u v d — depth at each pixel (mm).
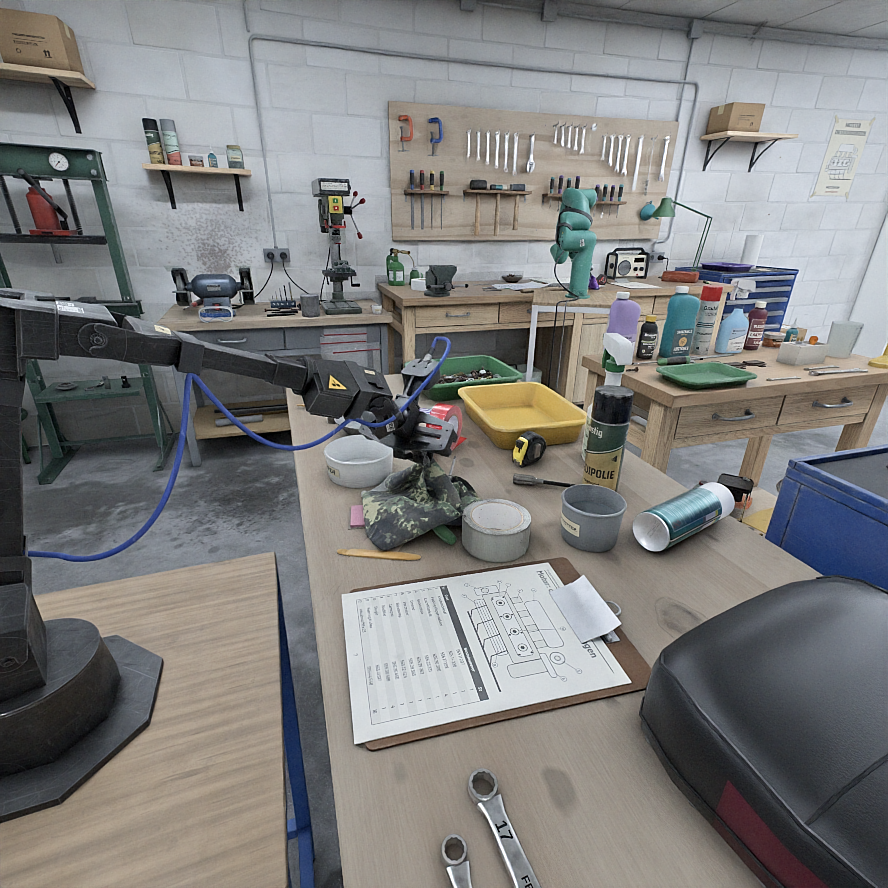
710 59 3422
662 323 3351
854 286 4608
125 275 2579
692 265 3997
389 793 450
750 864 404
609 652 590
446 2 2845
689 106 3498
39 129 2536
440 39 2900
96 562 2065
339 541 787
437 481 820
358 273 3237
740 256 4106
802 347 1742
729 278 3545
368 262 3230
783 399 1683
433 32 2877
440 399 1381
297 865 1129
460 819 432
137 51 2536
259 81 2719
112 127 2611
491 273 3512
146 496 2539
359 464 914
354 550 760
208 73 2645
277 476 2745
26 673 489
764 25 3363
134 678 596
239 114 2745
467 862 399
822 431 3441
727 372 1642
